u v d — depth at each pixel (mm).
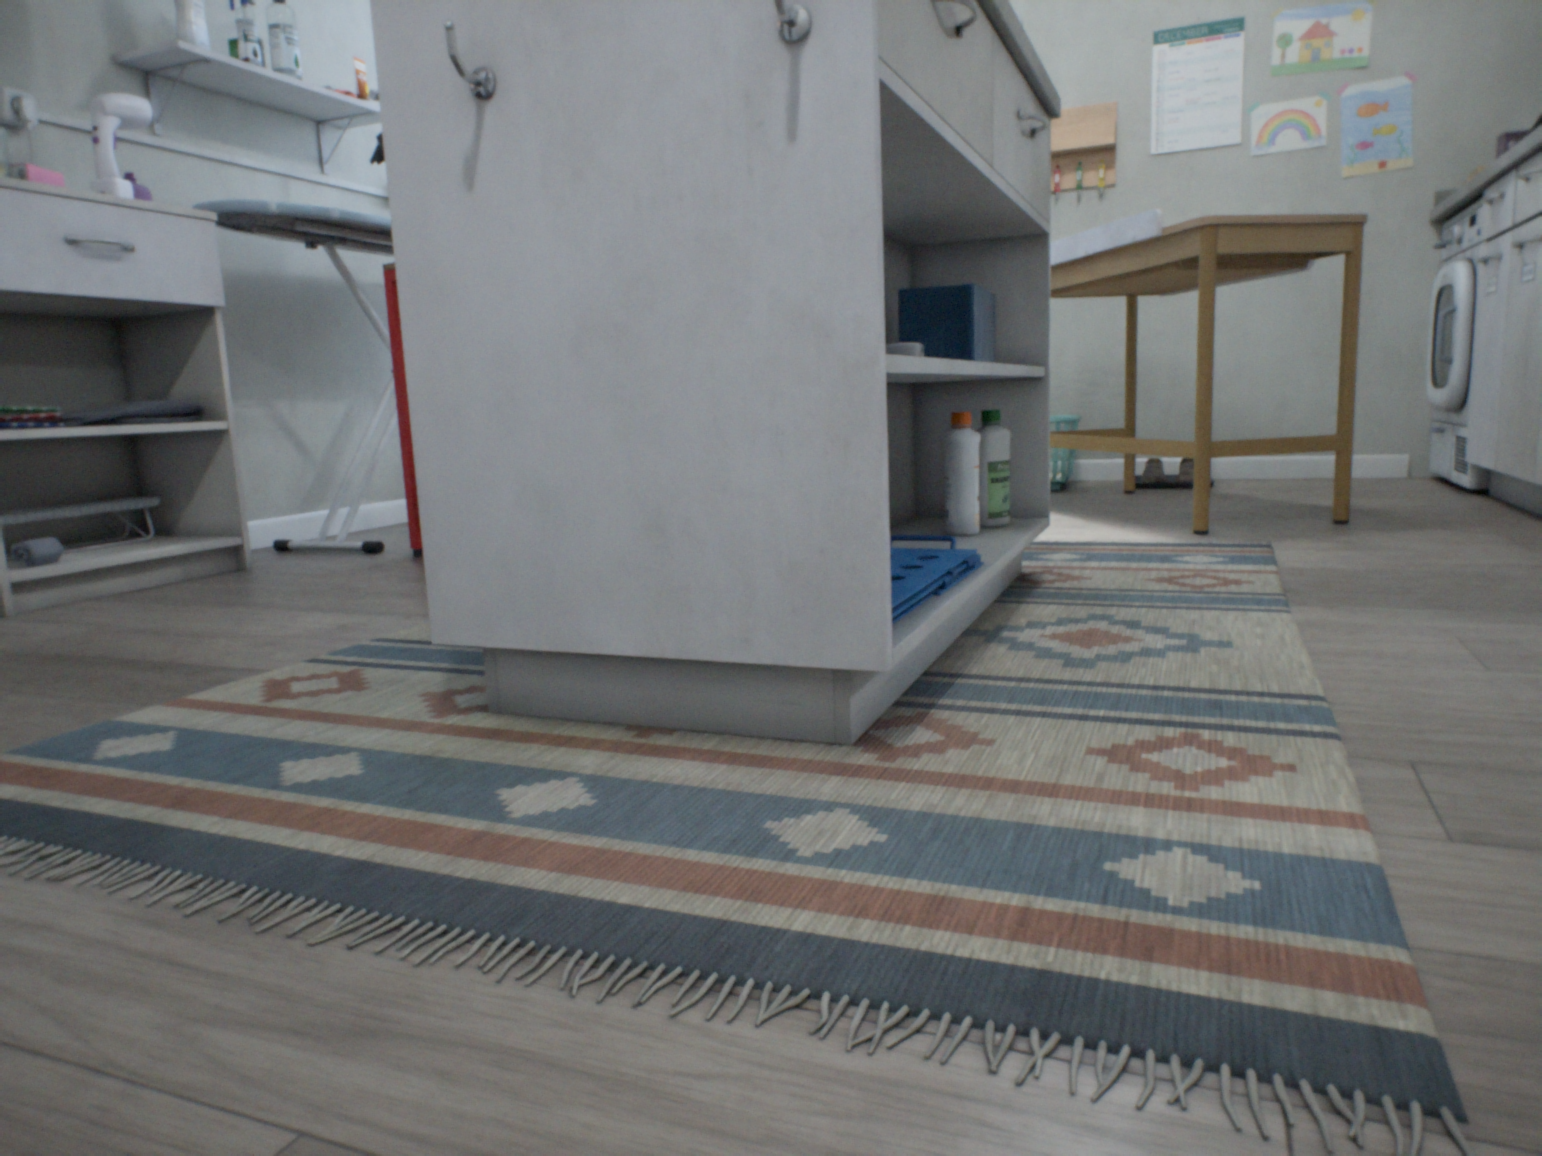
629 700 1218
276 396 3193
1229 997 634
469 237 1160
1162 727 1137
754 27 999
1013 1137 530
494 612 1233
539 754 1136
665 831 917
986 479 1974
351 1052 625
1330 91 3666
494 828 941
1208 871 799
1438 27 3520
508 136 1120
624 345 1109
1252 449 2578
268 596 2264
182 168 2884
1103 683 1314
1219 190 3848
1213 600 1781
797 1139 535
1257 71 3740
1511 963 666
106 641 1861
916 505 2206
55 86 2563
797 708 1137
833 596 1066
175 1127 565
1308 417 3862
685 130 1043
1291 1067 568
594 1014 653
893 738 1138
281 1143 549
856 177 986
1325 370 3815
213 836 949
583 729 1217
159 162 2821
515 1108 569
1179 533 2617
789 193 1013
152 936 778
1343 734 1103
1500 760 1011
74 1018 674
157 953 752
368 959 731
